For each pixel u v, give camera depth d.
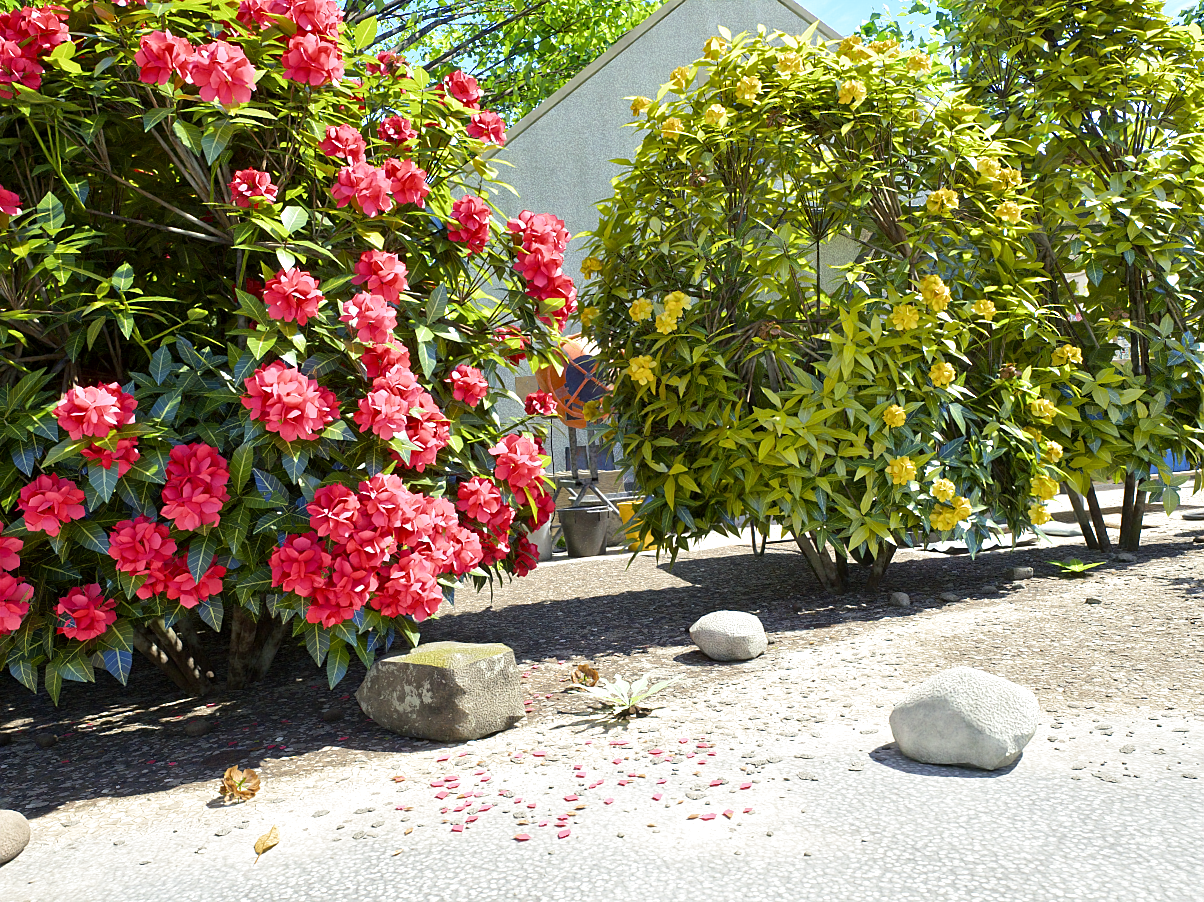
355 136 2.014
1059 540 4.126
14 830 1.447
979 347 3.464
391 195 2.897
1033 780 1.414
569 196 9.453
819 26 9.958
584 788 1.537
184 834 1.491
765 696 2.004
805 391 2.837
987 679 1.521
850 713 1.833
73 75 2.072
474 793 1.565
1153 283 3.409
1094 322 3.932
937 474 2.823
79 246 1.944
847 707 1.875
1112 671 1.968
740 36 3.175
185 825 1.531
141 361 3.021
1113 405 3.483
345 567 1.840
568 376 5.377
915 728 1.531
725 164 3.381
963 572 3.462
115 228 2.899
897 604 2.903
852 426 2.854
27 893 1.316
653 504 2.941
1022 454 3.006
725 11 9.793
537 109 9.387
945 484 2.794
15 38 2.068
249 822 1.520
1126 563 3.350
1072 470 3.465
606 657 2.509
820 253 7.344
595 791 1.526
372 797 1.588
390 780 1.668
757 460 2.877
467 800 1.531
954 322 2.980
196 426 1.941
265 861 1.357
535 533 5.074
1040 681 1.943
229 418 1.887
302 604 1.845
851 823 1.315
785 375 3.007
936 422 2.812
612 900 1.148
